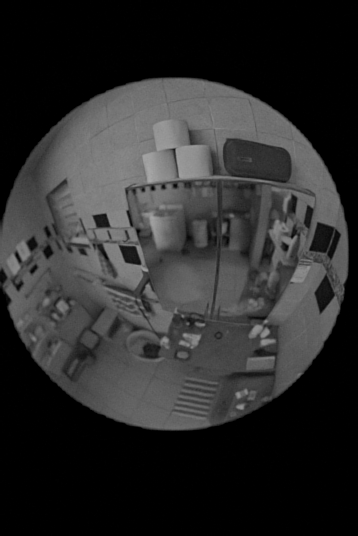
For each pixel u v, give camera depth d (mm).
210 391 978
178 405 866
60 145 486
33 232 963
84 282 1545
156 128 291
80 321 1668
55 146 494
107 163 521
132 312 1199
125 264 926
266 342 725
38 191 864
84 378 1074
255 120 239
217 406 675
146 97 275
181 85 213
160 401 930
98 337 1589
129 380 1176
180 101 273
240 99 197
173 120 264
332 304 255
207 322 990
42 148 471
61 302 1318
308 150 198
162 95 262
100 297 1606
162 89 239
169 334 970
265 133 257
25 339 645
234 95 192
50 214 982
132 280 1016
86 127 397
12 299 626
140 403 892
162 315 1207
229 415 339
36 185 823
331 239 322
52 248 1260
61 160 564
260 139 282
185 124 287
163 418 704
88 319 1832
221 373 885
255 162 268
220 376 1069
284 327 694
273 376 482
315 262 424
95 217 762
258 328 722
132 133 404
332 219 278
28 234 895
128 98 280
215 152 377
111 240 830
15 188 553
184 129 292
